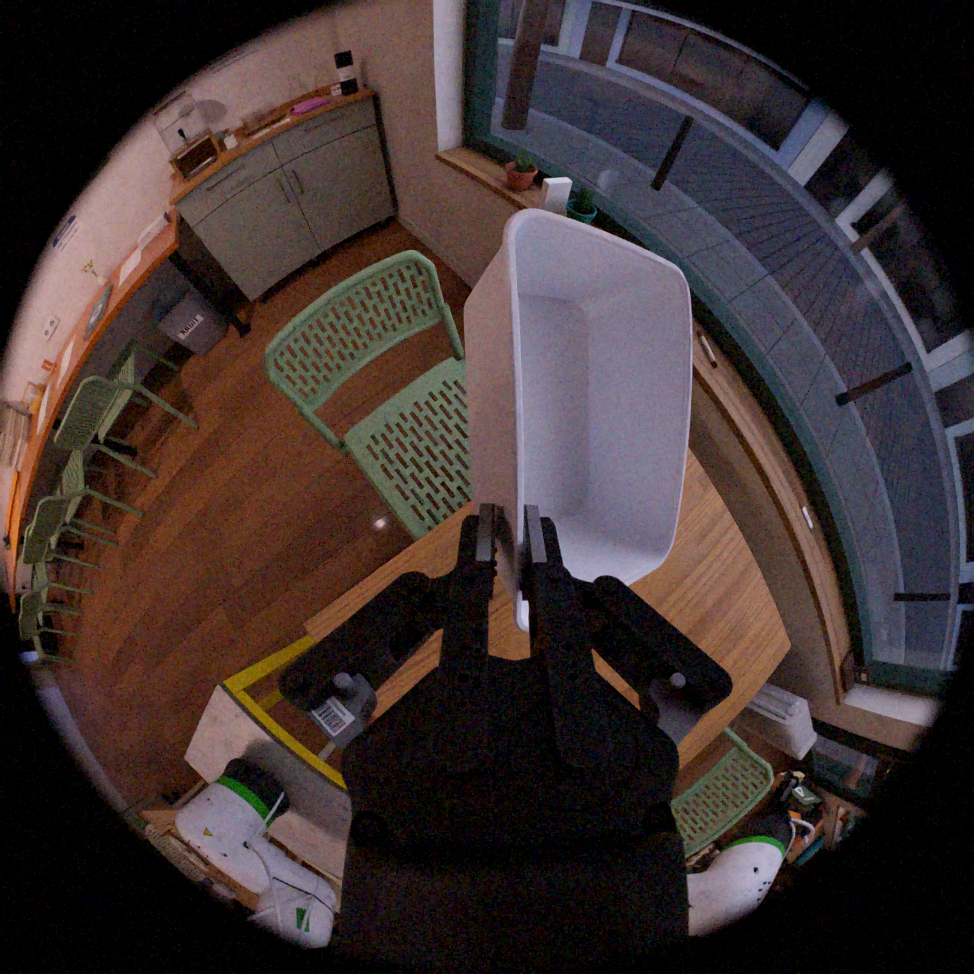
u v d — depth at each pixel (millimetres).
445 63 397
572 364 197
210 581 1106
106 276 546
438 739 54
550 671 71
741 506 796
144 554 1083
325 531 1184
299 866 194
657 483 184
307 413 678
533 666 79
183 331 1036
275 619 1108
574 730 56
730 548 491
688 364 151
